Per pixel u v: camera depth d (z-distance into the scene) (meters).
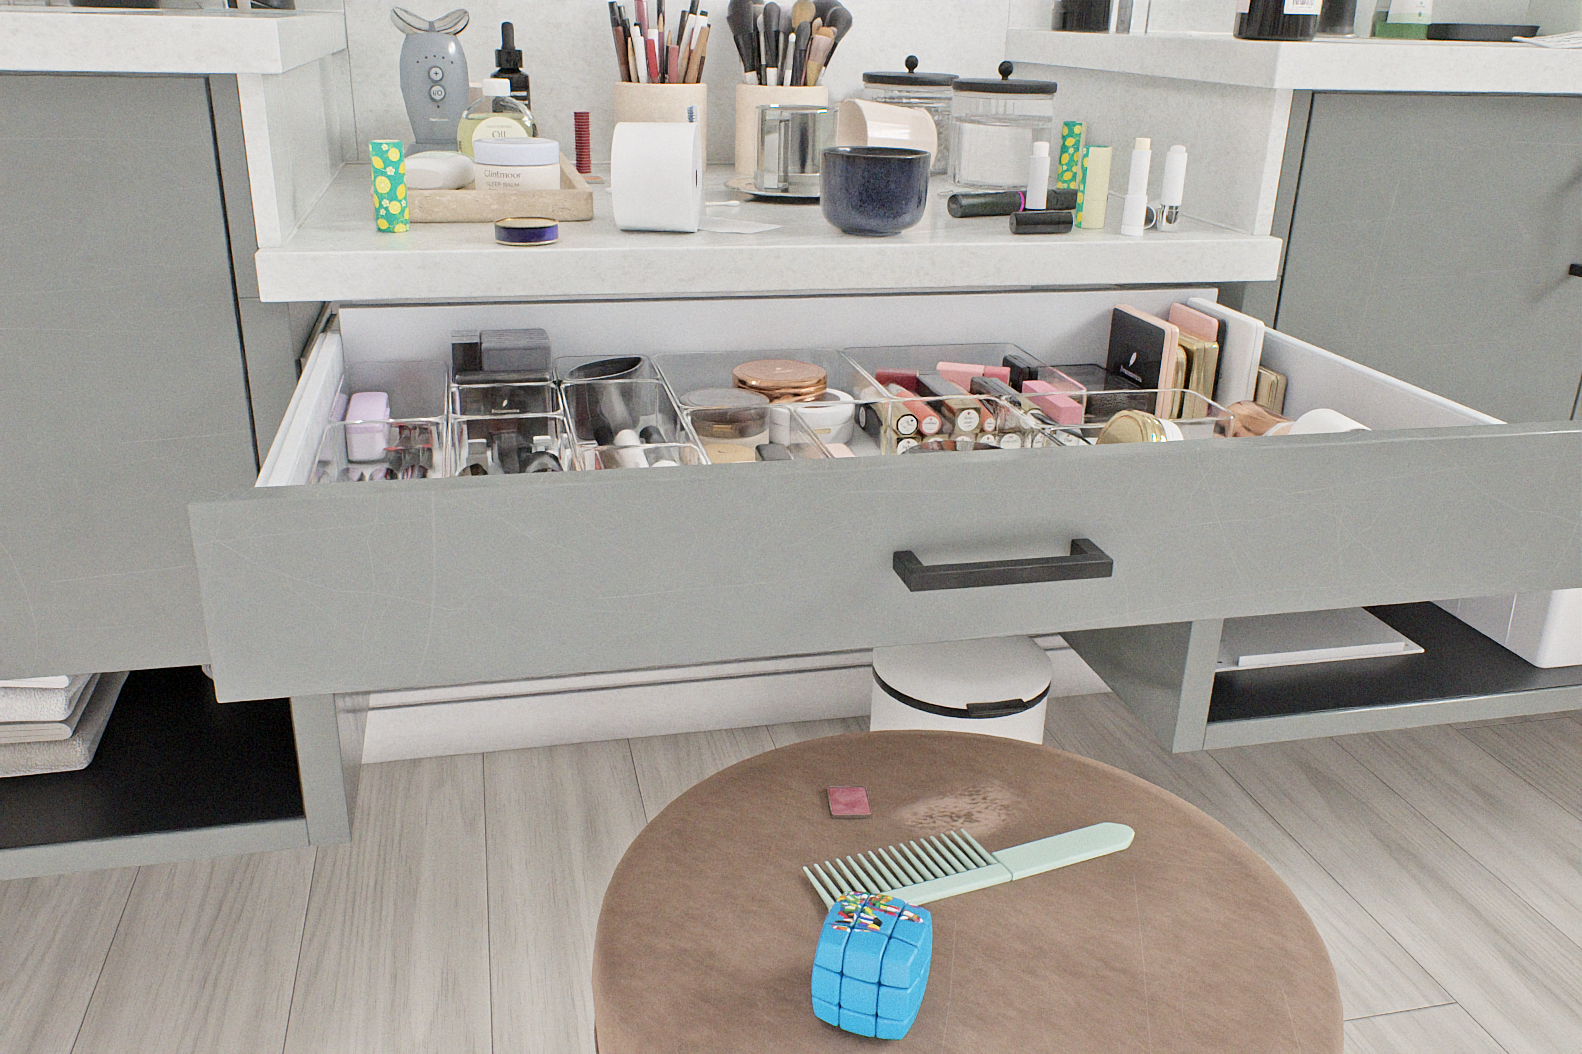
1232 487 0.691
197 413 0.958
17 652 0.993
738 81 1.482
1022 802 0.849
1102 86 1.344
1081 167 1.100
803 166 1.209
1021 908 0.747
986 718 1.370
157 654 1.019
